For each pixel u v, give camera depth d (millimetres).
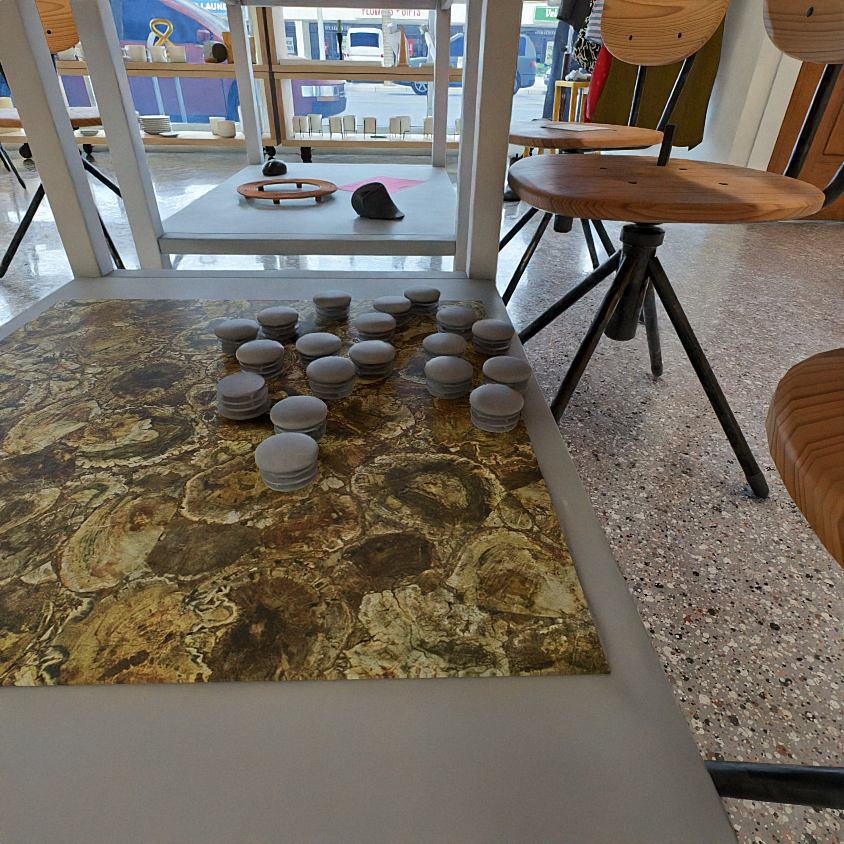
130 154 959
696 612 655
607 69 2231
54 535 382
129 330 676
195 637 316
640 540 754
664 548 742
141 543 377
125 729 274
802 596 677
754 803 484
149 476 438
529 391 568
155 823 241
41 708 282
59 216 800
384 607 336
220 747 268
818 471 207
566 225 1426
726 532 770
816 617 651
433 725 278
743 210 581
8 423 499
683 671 590
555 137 1177
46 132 740
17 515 399
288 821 242
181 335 666
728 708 556
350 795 251
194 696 289
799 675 588
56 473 440
